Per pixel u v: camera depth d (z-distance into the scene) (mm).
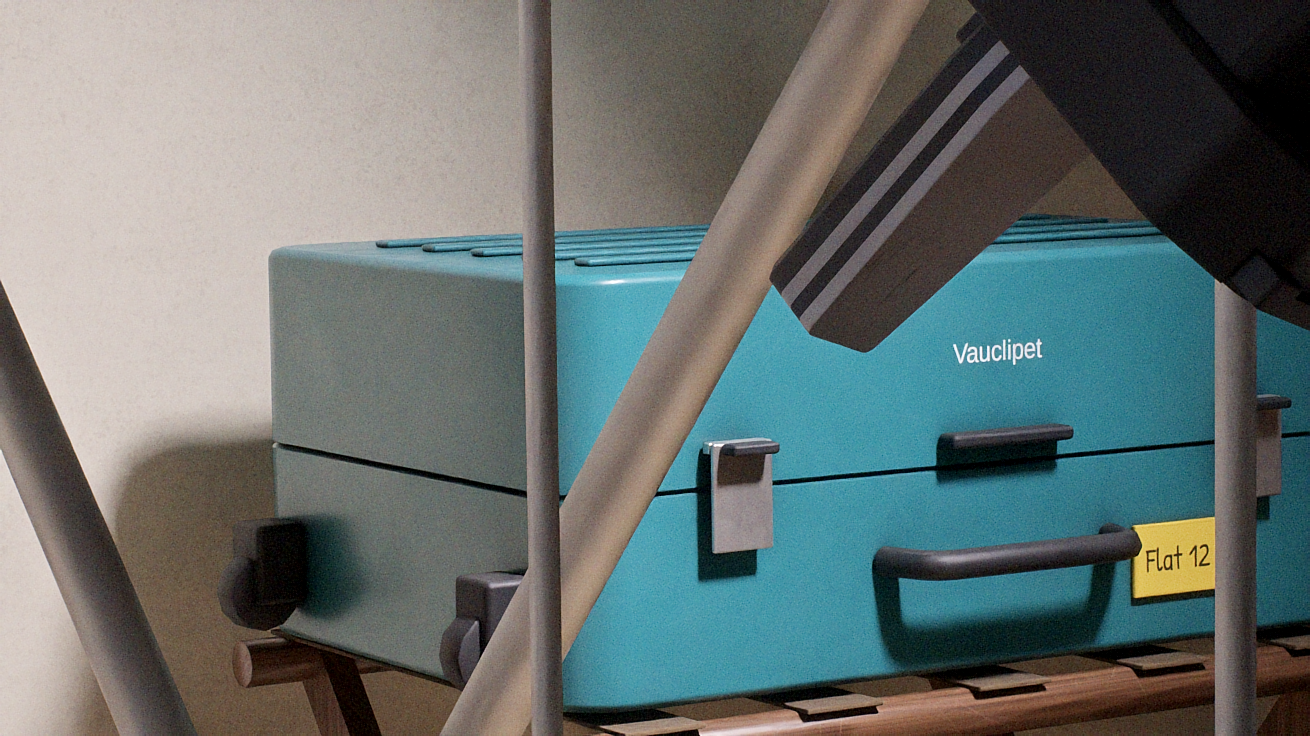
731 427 1910
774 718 1929
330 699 2189
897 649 1975
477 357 1934
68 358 2240
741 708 2513
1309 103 581
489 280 1919
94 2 2232
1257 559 2102
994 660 2011
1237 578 716
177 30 2262
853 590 1958
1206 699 2076
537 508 940
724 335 1269
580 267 1929
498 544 1928
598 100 2420
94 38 2234
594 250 2004
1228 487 715
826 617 1950
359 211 2335
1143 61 581
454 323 1953
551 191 936
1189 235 577
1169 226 577
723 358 1280
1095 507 2039
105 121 2242
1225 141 571
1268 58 573
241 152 2290
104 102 2240
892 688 2577
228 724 2313
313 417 2099
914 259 630
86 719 2263
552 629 943
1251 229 576
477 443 1940
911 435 1970
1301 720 2153
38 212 2223
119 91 2245
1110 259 2032
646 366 1291
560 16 2401
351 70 2325
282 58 2300
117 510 2264
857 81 1190
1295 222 575
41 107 2220
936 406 1977
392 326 2012
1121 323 2039
